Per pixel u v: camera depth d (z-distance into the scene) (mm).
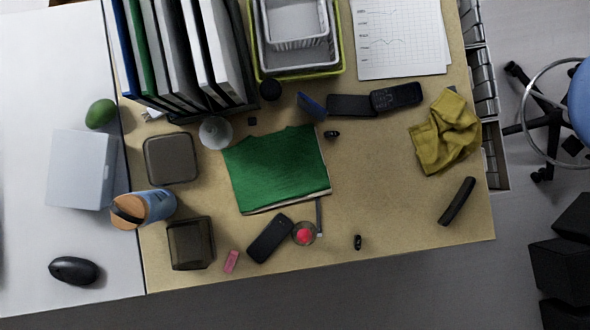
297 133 1099
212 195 1105
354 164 1106
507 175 1249
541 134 2012
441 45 1107
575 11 2021
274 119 1108
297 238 1039
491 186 1333
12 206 1110
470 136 1084
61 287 1106
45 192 1110
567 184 2008
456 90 1109
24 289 1106
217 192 1105
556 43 2019
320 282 2002
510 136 2012
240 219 1104
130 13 756
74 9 1118
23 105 1114
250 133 1108
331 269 2003
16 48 1117
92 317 2000
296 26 1101
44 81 1115
